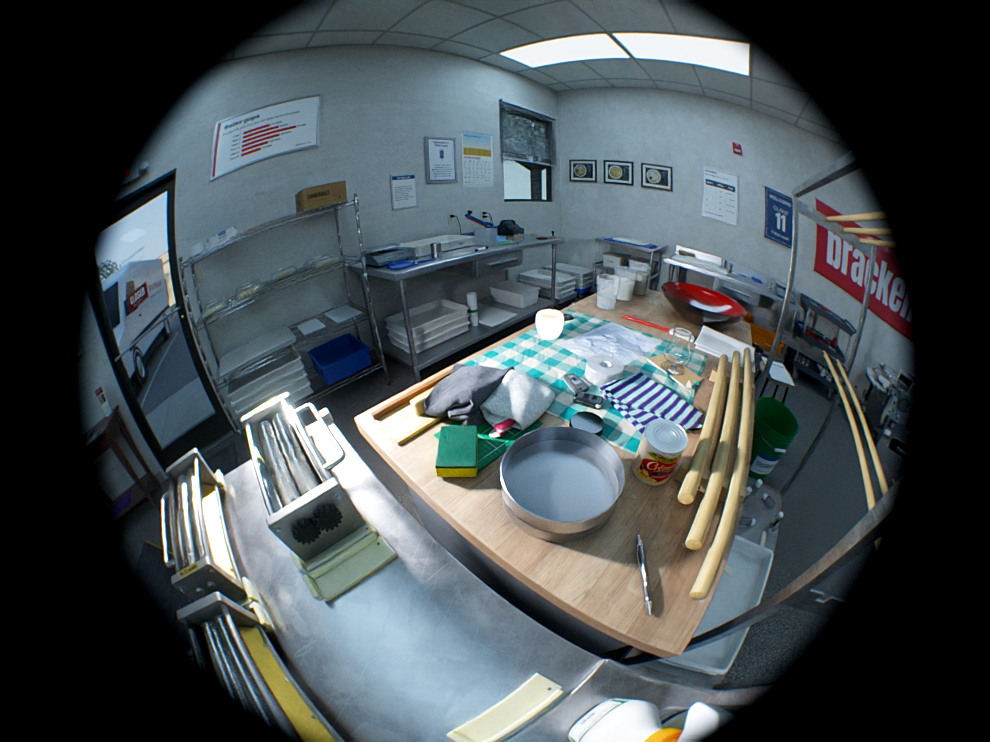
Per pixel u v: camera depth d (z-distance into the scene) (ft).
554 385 2.390
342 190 4.791
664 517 1.309
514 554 1.238
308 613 0.771
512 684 0.609
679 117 6.329
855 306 3.759
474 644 0.777
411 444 1.880
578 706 0.469
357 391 6.936
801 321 6.450
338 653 0.636
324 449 1.663
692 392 2.206
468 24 3.232
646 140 7.917
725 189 6.806
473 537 1.351
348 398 6.695
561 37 3.824
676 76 4.305
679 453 1.350
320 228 5.679
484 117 7.385
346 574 0.966
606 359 2.464
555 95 8.898
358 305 6.653
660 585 0.983
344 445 1.702
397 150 6.122
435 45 4.335
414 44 4.037
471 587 1.003
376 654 0.682
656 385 2.266
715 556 0.894
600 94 7.778
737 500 1.116
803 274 5.710
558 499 1.387
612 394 2.182
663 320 3.544
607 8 1.754
